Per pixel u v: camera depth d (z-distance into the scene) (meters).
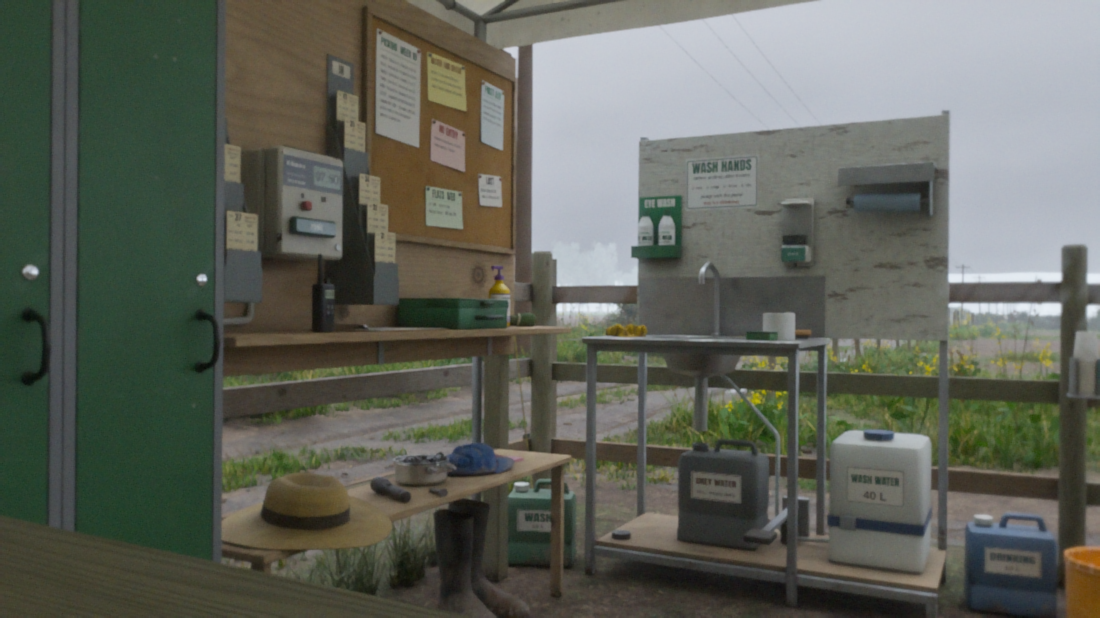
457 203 2.855
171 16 1.459
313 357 2.285
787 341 3.010
